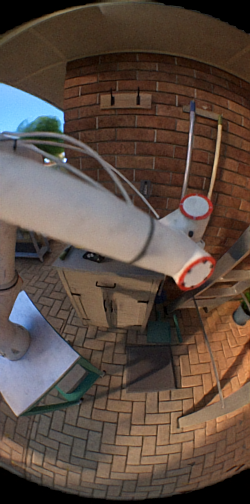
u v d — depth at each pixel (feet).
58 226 0.382
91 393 2.159
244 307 3.269
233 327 3.497
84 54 0.751
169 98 1.458
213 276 2.067
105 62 0.987
